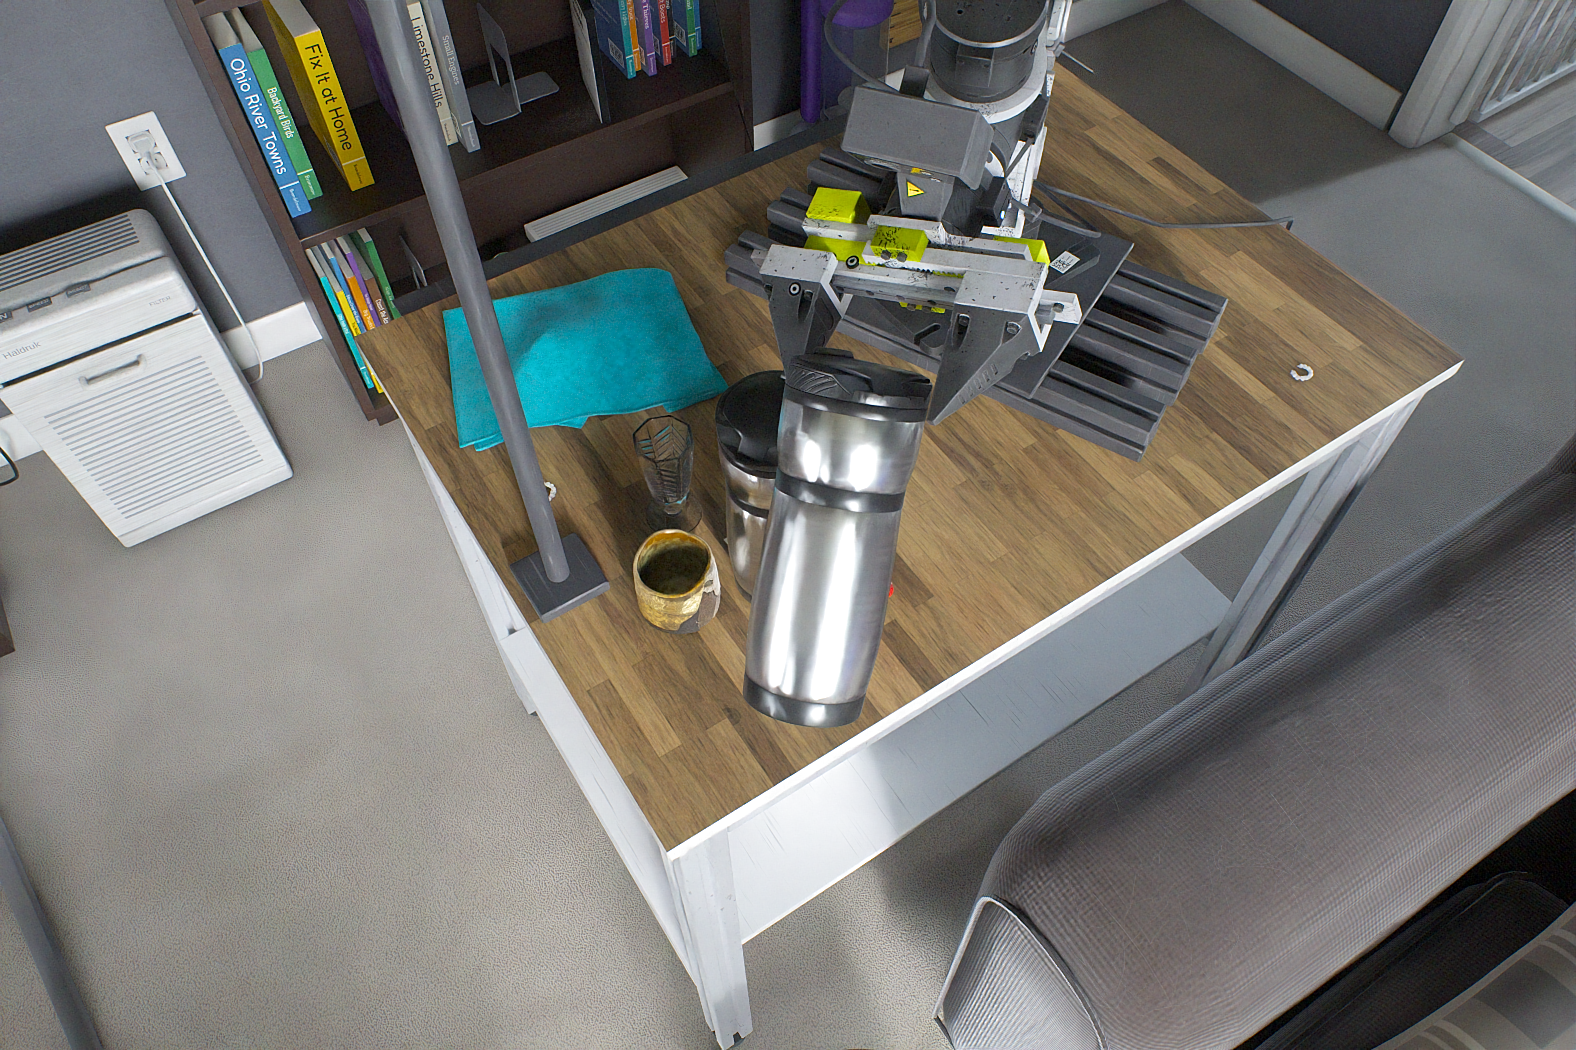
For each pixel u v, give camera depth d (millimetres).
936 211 639
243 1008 1453
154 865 1562
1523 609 1034
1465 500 1894
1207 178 1223
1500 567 1066
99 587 1824
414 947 1495
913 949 1486
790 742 850
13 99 1601
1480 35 2237
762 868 1314
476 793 1617
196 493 1852
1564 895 1089
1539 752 984
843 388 599
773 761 842
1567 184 2358
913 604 919
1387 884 935
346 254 1789
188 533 1884
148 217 1650
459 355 1077
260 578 1831
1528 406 2011
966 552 947
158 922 1517
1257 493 995
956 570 937
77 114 1659
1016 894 953
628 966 1478
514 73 1904
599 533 962
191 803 1613
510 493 988
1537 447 1957
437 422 1036
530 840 1576
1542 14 2719
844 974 1469
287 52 1660
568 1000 1455
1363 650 1018
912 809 1352
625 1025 1437
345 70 1804
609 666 889
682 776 836
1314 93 2548
